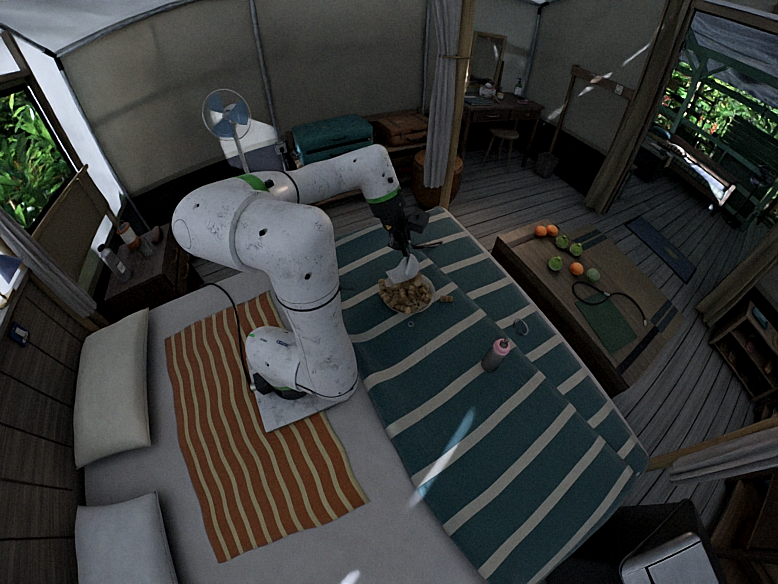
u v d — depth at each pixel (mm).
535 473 677
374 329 988
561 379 857
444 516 608
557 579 700
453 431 771
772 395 1064
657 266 1978
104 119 1214
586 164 2408
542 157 2628
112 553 366
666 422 1169
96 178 1296
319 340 476
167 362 882
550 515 594
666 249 2125
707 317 1462
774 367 1008
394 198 741
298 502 641
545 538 553
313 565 534
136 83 1192
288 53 1600
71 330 803
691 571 293
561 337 963
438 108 1045
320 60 1736
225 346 937
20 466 352
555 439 734
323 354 507
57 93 822
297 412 791
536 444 730
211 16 1144
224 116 1456
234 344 944
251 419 783
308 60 1704
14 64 479
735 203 2613
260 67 1583
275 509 623
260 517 604
